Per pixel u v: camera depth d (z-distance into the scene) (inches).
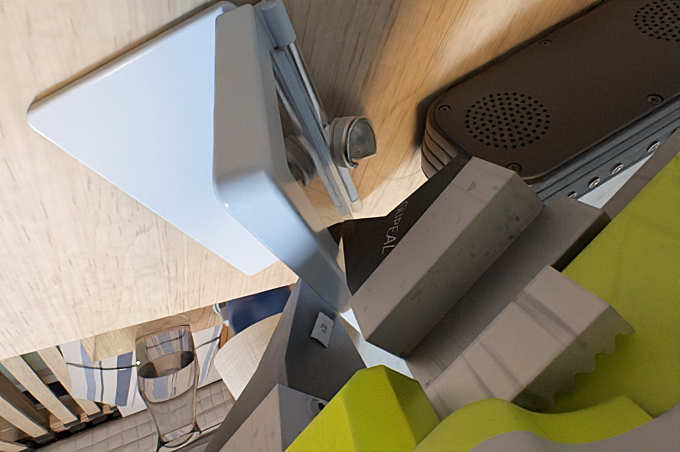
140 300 6.46
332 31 4.37
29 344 5.93
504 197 2.04
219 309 24.94
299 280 4.85
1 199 3.97
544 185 4.72
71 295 5.56
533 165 4.73
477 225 2.07
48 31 3.10
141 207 4.96
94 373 33.26
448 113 5.64
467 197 2.19
